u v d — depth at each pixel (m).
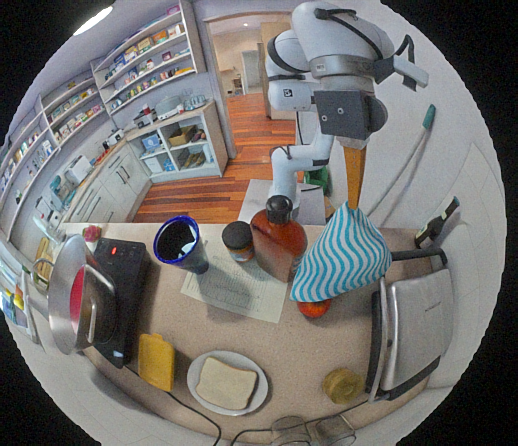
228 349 0.271
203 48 0.869
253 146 2.317
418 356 0.088
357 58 0.054
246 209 0.681
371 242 0.204
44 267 0.393
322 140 0.363
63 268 0.232
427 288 0.157
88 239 0.427
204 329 0.300
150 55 0.761
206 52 0.920
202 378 0.215
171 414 0.157
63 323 0.151
